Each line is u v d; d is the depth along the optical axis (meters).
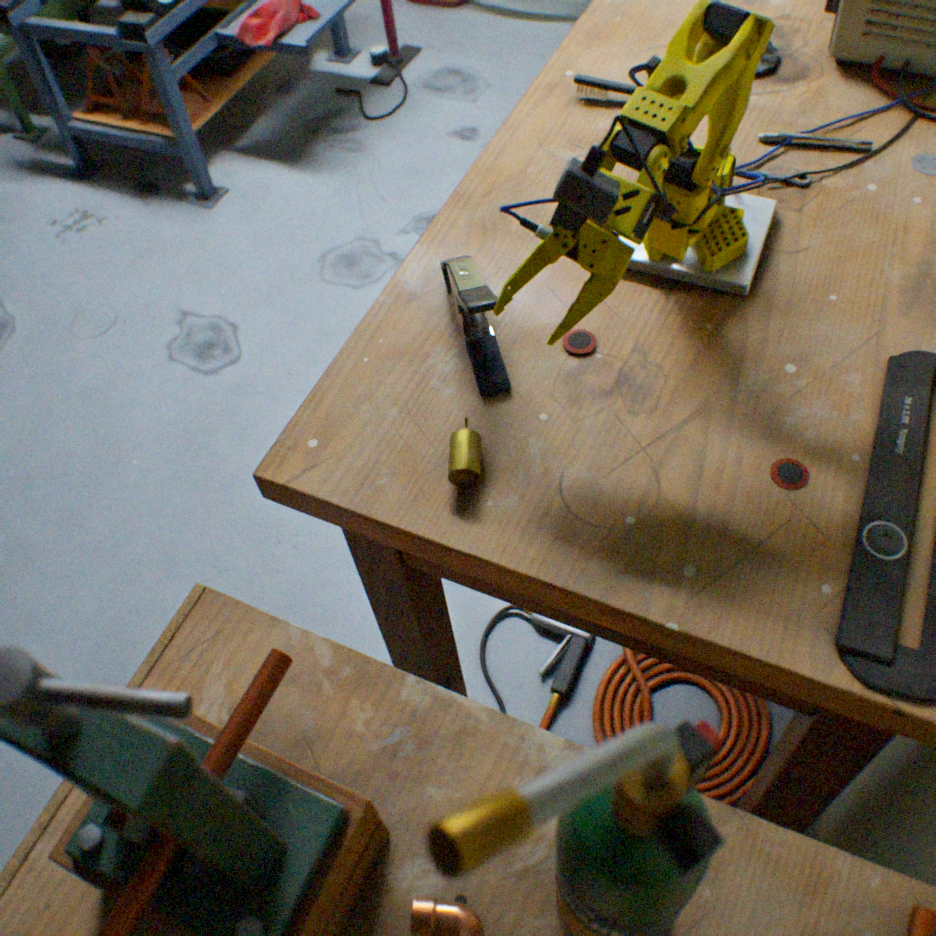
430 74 2.792
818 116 1.001
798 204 0.911
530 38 2.874
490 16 2.985
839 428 0.738
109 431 2.016
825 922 0.539
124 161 2.664
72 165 2.682
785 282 0.845
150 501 1.887
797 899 0.549
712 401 0.767
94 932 0.574
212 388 2.065
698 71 0.670
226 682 0.674
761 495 0.706
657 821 0.338
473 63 2.809
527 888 0.569
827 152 0.960
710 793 1.416
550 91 1.074
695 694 1.532
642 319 0.832
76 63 3.076
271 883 0.500
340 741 0.639
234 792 0.490
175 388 2.076
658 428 0.755
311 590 1.724
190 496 1.885
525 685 1.571
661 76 0.681
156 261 2.361
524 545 0.699
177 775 0.372
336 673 0.671
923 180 0.919
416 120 2.642
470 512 0.722
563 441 0.756
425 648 1.041
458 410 0.787
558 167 0.982
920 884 0.545
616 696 1.530
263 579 1.748
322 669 0.674
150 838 0.492
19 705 0.330
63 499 1.911
